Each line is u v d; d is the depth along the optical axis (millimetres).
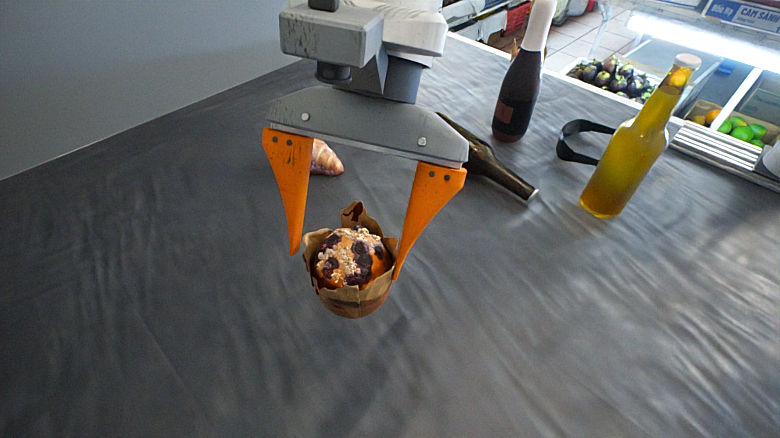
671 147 747
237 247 573
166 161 704
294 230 314
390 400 431
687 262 565
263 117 803
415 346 474
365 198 646
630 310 511
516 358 465
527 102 681
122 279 533
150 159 707
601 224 613
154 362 457
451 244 582
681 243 589
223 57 832
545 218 620
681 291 531
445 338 481
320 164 663
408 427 413
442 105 842
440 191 284
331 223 608
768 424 419
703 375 454
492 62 981
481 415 422
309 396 433
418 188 287
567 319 501
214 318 496
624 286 536
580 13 3199
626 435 410
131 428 409
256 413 421
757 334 490
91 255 560
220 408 423
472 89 890
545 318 501
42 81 636
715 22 1326
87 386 437
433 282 536
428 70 949
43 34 606
